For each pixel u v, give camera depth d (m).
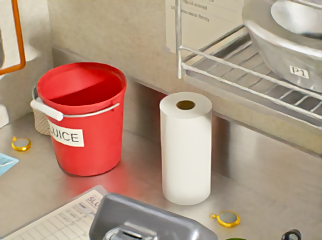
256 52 1.211
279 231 1.512
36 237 1.509
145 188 1.647
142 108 1.770
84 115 1.553
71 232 1.519
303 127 1.076
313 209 1.530
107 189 1.647
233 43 1.294
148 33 1.657
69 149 1.646
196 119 1.471
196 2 1.513
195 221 0.590
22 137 1.837
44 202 1.614
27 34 1.852
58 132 1.630
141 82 1.739
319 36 1.250
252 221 1.541
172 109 1.499
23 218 1.569
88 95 1.763
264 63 1.260
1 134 1.852
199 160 1.532
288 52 1.049
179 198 1.585
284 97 1.162
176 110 1.495
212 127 1.630
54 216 1.565
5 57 1.821
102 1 1.717
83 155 1.649
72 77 1.733
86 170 1.678
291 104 1.068
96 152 1.650
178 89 1.672
